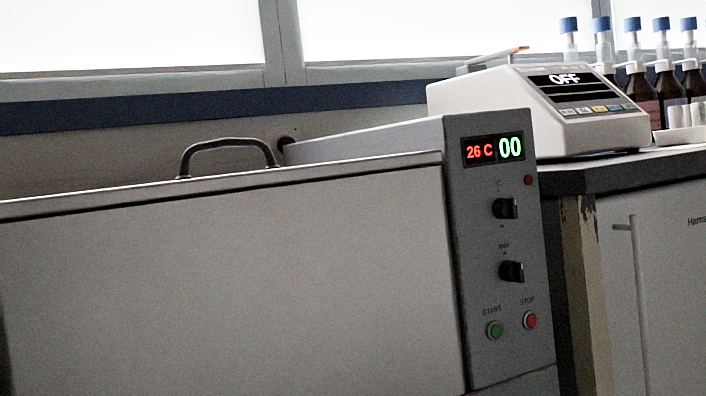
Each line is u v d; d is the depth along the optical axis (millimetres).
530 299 1014
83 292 707
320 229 843
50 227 692
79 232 705
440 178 935
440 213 934
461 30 1800
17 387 676
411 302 909
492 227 979
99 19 1352
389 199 893
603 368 1033
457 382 946
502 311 987
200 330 768
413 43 1724
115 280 723
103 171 1316
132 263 731
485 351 971
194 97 1393
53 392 692
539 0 1939
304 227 832
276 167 879
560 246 1114
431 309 925
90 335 710
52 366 692
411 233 910
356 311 867
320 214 843
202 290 769
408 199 908
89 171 1304
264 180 811
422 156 924
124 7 1376
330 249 850
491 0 1851
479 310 966
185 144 1395
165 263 749
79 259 705
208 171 1419
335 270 853
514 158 998
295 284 826
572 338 1053
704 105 1370
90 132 1305
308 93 1520
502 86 1311
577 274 1026
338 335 854
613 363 1066
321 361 842
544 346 1028
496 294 982
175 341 754
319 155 1284
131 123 1331
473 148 960
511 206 958
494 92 1333
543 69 1334
